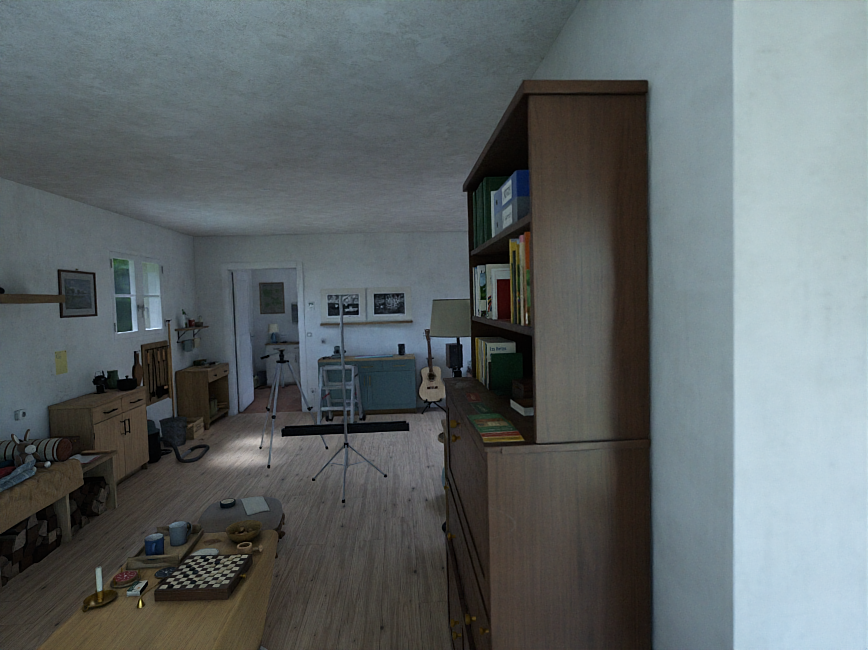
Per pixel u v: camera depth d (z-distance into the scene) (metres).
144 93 2.329
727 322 0.985
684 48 1.098
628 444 1.269
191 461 5.210
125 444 4.626
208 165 3.566
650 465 1.310
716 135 1.000
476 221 2.215
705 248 1.048
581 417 1.264
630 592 1.294
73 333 4.500
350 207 5.332
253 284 10.114
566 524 1.274
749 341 0.969
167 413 6.270
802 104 0.955
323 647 2.367
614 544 1.285
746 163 0.953
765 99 0.950
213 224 6.188
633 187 1.246
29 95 2.310
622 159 1.241
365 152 3.366
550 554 1.275
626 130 1.238
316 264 7.377
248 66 2.096
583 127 1.231
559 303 1.247
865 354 0.987
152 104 2.459
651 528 1.315
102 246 4.990
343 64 2.104
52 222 4.268
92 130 2.792
